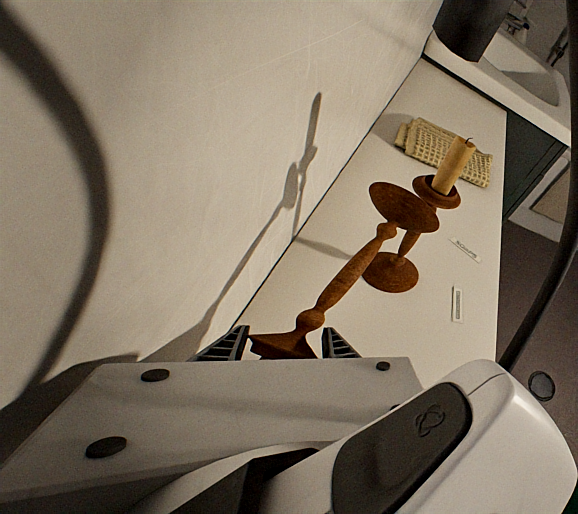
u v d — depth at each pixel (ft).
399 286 1.098
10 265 0.228
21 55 0.184
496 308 1.319
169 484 0.259
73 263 0.277
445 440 0.215
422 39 2.001
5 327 0.244
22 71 0.188
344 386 0.417
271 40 0.419
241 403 0.343
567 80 6.137
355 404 0.392
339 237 1.098
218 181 0.444
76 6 0.199
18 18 0.176
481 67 2.471
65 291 0.282
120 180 0.287
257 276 0.814
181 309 0.501
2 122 0.189
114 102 0.250
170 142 0.325
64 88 0.212
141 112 0.277
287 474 0.220
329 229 1.094
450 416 0.231
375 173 1.378
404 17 1.177
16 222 0.220
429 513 0.194
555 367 4.702
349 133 1.132
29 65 0.189
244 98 0.417
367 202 1.258
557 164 5.229
